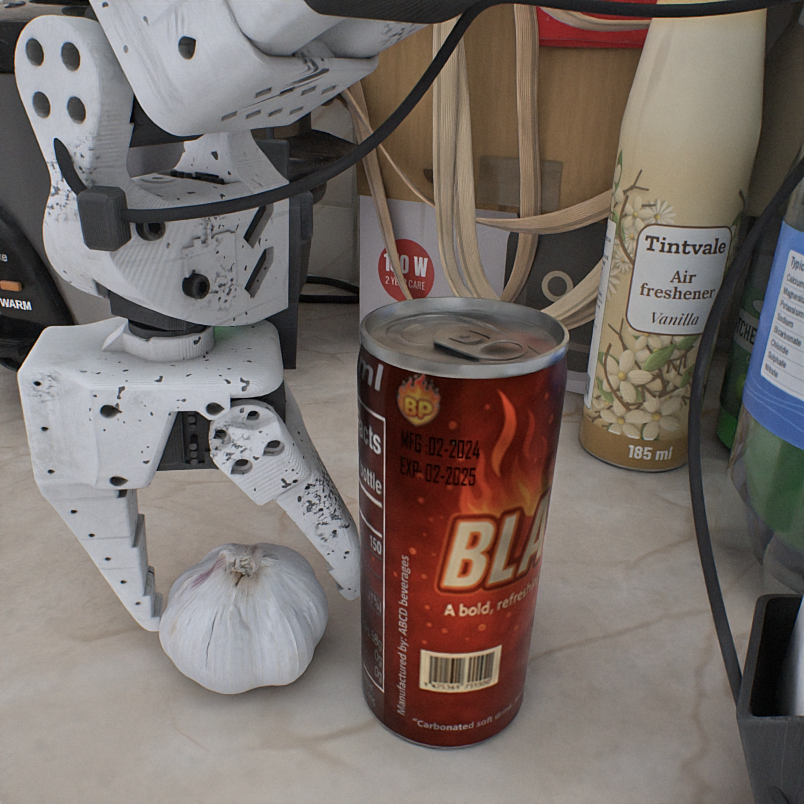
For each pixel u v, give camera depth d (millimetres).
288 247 214
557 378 177
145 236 164
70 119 152
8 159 342
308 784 204
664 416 350
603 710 230
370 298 497
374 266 486
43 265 361
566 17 348
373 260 485
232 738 217
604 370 357
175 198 172
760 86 301
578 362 443
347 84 169
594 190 396
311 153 380
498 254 442
